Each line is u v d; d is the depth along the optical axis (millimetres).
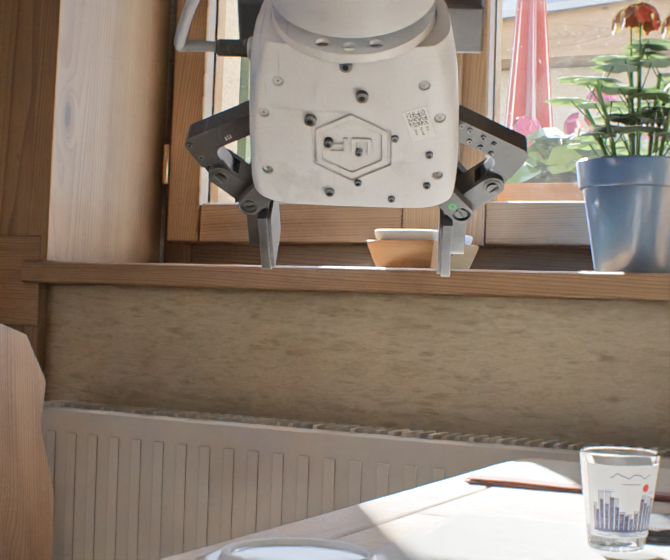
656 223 1449
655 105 1495
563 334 1439
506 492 985
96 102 1837
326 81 573
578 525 829
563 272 1414
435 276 1480
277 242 692
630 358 1403
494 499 945
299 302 1593
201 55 1941
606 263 1478
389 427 1530
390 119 586
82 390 1738
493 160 633
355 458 1422
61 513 1603
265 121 596
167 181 1959
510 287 1439
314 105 584
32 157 1776
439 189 617
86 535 1582
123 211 1904
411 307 1524
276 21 568
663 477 1054
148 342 1692
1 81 1809
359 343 1553
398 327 1531
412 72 568
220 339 1642
